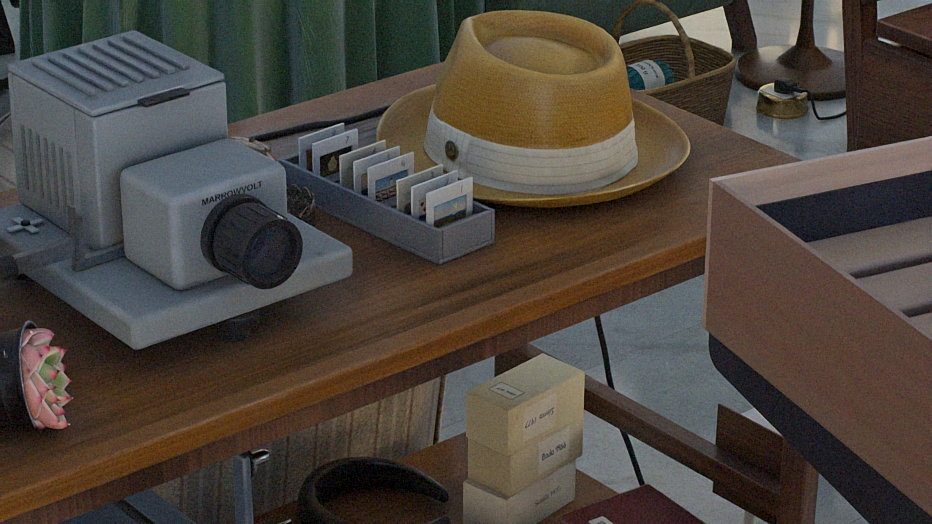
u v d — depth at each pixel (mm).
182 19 3877
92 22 3958
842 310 1241
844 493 1279
